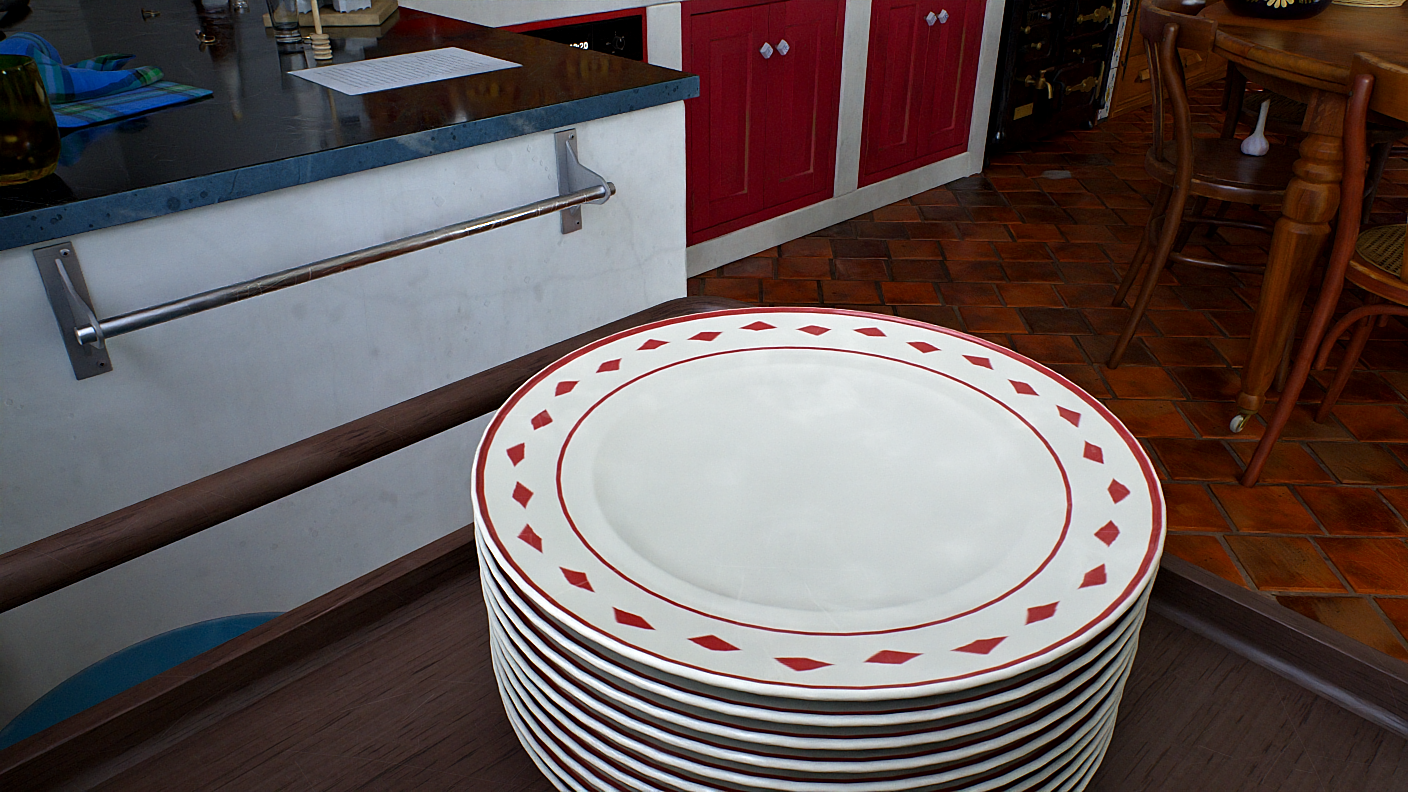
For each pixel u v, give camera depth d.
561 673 0.327
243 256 0.839
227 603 0.944
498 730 0.407
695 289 2.762
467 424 1.068
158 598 0.894
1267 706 0.420
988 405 0.437
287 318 0.885
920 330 0.487
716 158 2.747
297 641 0.431
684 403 0.449
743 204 2.883
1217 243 3.081
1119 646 0.324
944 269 2.904
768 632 0.312
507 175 0.992
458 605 0.472
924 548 0.359
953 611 0.322
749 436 0.425
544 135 1.007
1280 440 2.101
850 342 0.485
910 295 2.731
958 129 3.524
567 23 2.256
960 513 0.378
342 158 0.856
